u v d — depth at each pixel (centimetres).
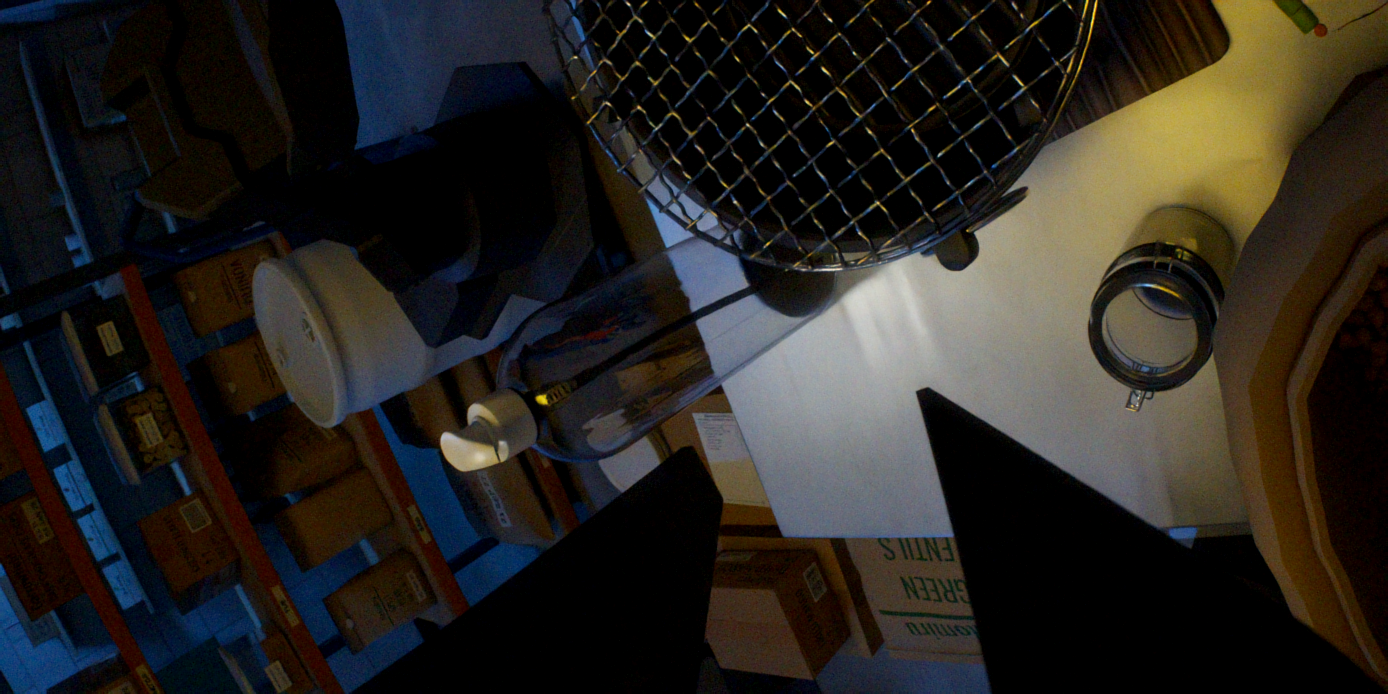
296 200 40.1
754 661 144.7
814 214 32.3
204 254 166.6
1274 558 18.4
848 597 141.1
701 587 9.2
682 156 39.6
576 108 189.9
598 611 7.3
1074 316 41.3
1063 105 24.3
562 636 6.7
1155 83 32.7
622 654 7.5
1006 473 6.3
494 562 313.9
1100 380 41.5
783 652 138.1
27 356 284.1
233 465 210.4
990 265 43.6
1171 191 35.6
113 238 316.9
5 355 277.2
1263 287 16.8
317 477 205.6
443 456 258.6
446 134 60.0
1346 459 22.7
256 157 28.3
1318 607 17.9
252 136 28.3
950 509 6.2
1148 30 32.0
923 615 125.5
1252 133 32.0
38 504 163.9
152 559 185.0
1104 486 43.4
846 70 42.7
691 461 9.6
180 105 28.0
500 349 234.9
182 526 180.3
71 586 165.8
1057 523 5.4
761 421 59.7
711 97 40.7
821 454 57.0
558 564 7.8
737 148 39.7
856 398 53.2
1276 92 30.7
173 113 27.8
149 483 312.2
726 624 145.7
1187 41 31.1
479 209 59.0
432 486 325.4
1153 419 40.2
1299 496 18.0
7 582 247.5
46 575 161.9
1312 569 17.9
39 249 293.1
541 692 6.3
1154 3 31.4
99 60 301.1
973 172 30.7
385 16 228.0
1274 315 16.6
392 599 205.8
